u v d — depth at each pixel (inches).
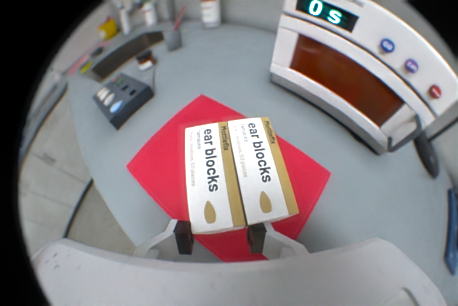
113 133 6.92
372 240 2.71
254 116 7.96
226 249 5.63
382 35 2.55
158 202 5.90
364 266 1.98
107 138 6.78
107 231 34.09
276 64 7.09
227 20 14.51
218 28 13.30
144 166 6.34
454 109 5.29
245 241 5.81
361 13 2.29
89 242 31.15
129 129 7.09
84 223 32.76
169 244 2.92
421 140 9.19
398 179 7.86
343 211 6.72
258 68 9.72
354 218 6.65
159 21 17.04
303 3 3.17
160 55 10.24
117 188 5.95
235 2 11.07
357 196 7.05
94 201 36.15
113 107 6.13
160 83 8.56
